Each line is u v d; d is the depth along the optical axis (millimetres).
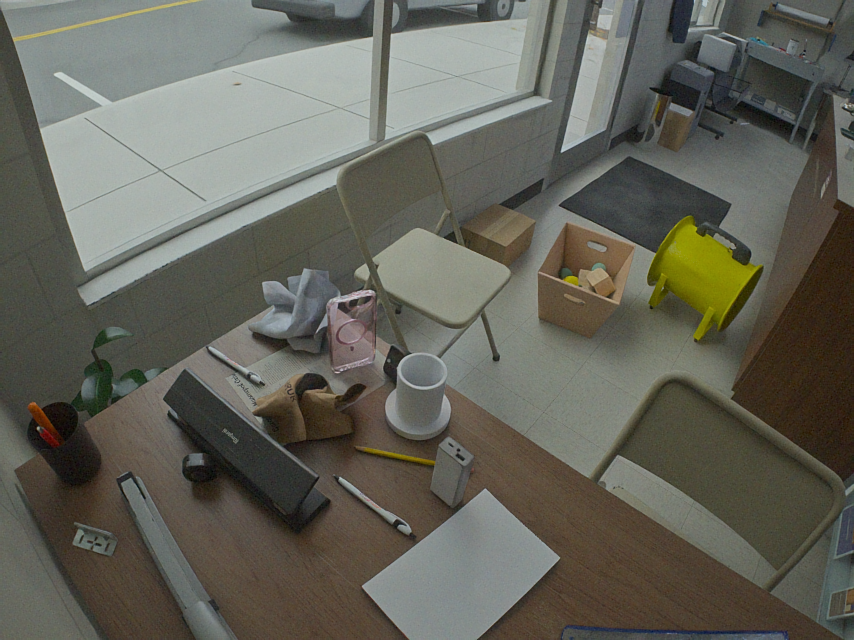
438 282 1549
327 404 697
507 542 636
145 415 729
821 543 1407
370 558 612
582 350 2034
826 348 1457
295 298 893
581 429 1739
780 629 545
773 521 781
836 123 2056
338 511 656
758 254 2801
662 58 3713
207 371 809
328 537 627
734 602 578
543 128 2623
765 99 5082
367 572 597
